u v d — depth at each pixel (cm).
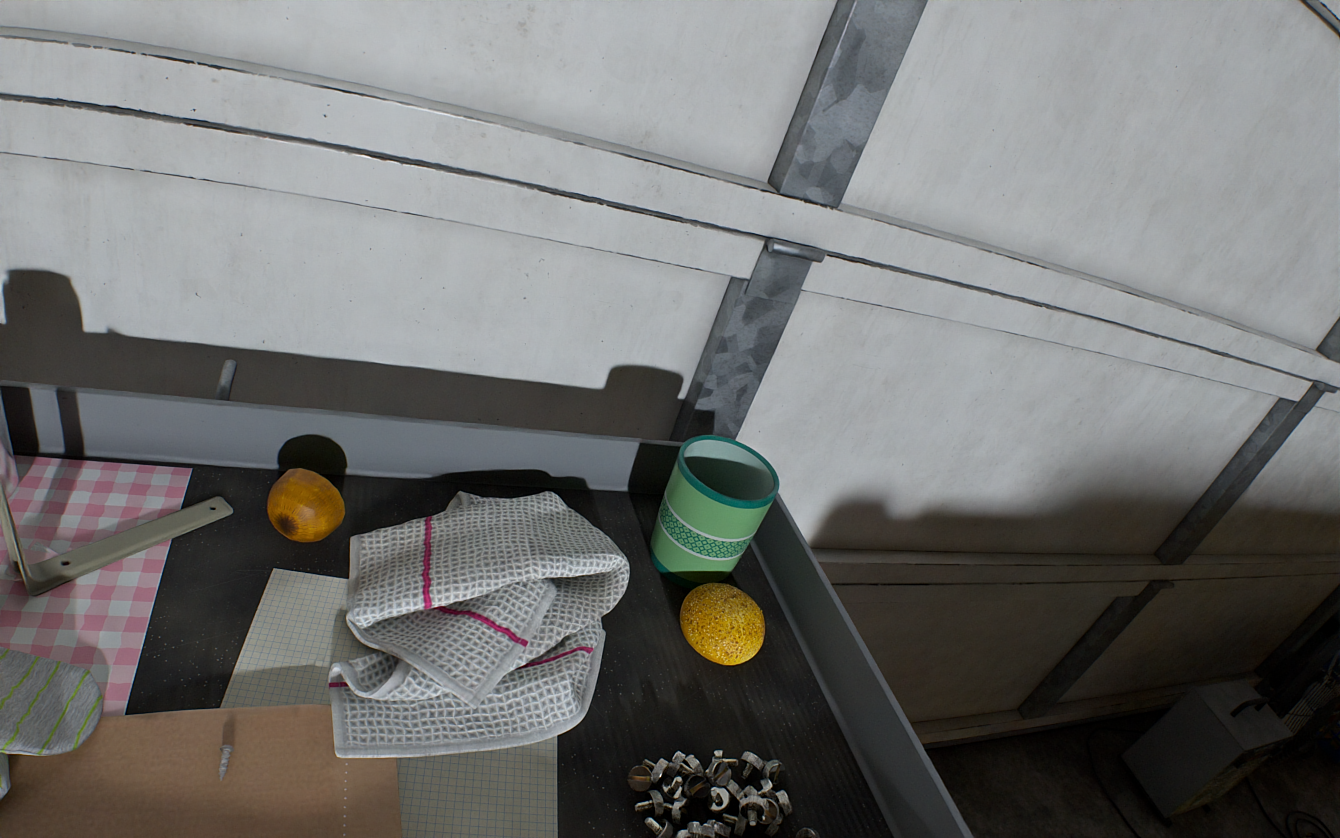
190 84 51.2
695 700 55.3
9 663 38.0
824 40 65.6
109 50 48.0
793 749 54.5
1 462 45.9
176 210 58.9
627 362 81.6
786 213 72.5
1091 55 74.1
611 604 56.4
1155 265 95.9
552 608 54.7
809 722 57.0
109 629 43.9
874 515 111.0
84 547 47.2
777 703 57.6
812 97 66.8
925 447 104.8
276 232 62.7
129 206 57.5
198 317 65.0
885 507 110.6
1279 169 91.7
